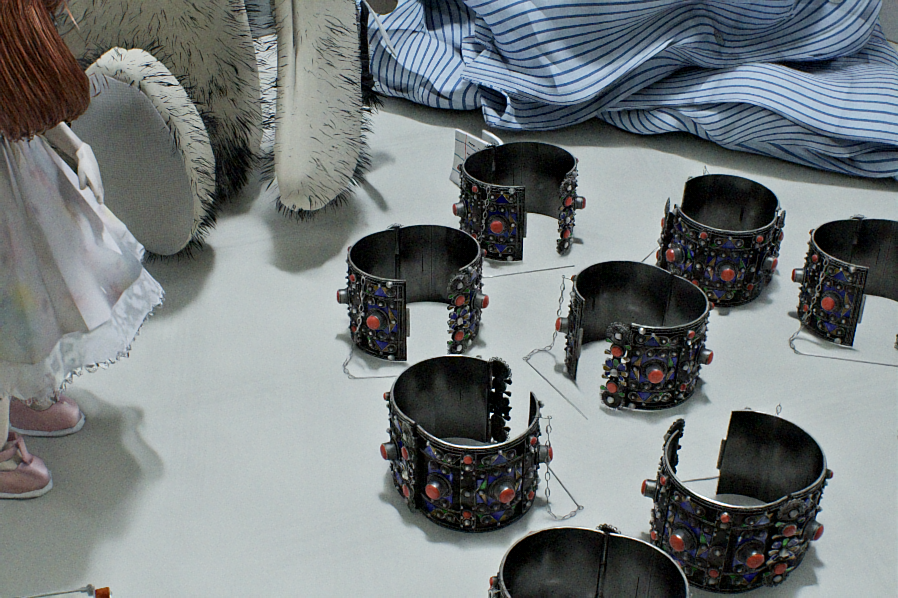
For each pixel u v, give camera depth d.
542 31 0.774
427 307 0.638
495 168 0.700
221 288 0.648
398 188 0.743
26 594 0.470
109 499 0.514
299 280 0.656
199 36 0.647
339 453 0.541
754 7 0.764
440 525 0.504
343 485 0.524
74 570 0.481
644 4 0.752
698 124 0.768
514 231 0.665
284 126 0.638
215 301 0.638
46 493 0.516
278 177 0.641
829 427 0.563
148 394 0.573
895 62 0.837
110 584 0.475
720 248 0.625
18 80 0.383
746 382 0.590
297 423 0.558
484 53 0.815
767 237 0.629
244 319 0.625
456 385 0.535
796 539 0.468
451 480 0.489
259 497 0.517
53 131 0.470
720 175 0.670
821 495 0.525
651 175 0.763
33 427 0.545
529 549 0.443
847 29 0.793
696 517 0.463
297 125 0.636
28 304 0.442
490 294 0.649
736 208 0.678
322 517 0.508
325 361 0.597
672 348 0.553
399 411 0.496
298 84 0.636
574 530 0.444
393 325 0.586
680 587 0.427
